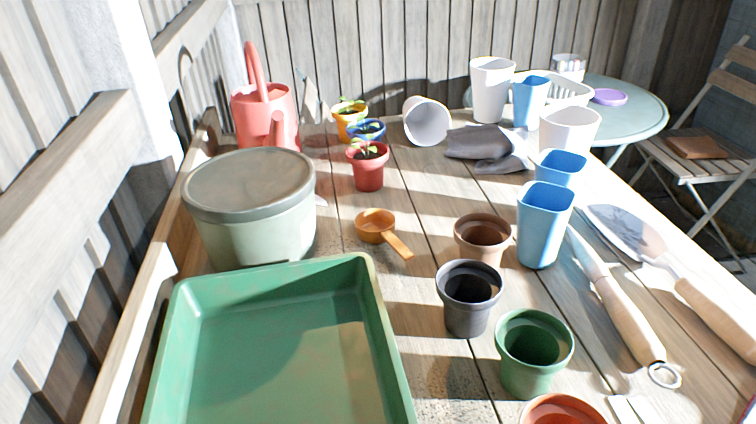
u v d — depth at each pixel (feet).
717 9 6.006
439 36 5.654
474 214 1.983
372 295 1.716
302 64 5.577
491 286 1.674
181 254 2.096
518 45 5.859
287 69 5.591
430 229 2.266
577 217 2.295
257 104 2.636
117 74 2.011
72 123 1.729
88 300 1.741
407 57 5.718
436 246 2.155
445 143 3.031
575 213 2.324
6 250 1.128
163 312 1.794
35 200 1.275
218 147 3.129
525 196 1.976
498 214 2.351
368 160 2.417
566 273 1.966
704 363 1.564
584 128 2.249
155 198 2.362
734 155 5.319
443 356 1.642
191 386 1.569
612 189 2.493
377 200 2.501
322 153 2.988
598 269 1.855
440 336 1.717
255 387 1.557
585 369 1.570
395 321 1.787
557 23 5.773
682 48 6.247
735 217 6.125
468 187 2.571
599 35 5.951
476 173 2.686
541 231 1.852
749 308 1.755
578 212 2.336
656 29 5.841
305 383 1.562
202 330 1.776
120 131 1.883
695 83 6.551
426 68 5.861
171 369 1.511
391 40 5.586
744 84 5.185
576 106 2.461
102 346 1.784
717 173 4.980
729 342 1.583
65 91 1.743
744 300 1.790
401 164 2.821
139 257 2.230
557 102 3.968
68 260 1.396
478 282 1.737
